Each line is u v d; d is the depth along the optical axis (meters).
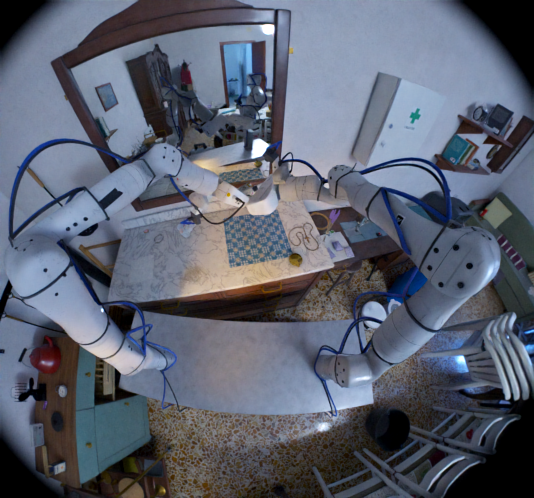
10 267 0.117
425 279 1.136
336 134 0.775
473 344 0.768
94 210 0.235
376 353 0.289
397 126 0.606
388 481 0.421
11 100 0.257
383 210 0.260
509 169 1.160
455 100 0.566
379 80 0.523
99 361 0.891
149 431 0.900
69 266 0.184
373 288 1.645
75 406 0.484
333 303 1.587
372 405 1.023
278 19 0.340
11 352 0.417
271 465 0.821
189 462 0.817
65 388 0.507
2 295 0.452
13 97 0.254
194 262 0.845
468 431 0.440
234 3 0.288
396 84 0.459
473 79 0.431
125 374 0.373
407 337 0.228
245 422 1.035
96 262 1.147
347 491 0.470
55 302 0.165
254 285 0.856
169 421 1.007
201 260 0.851
